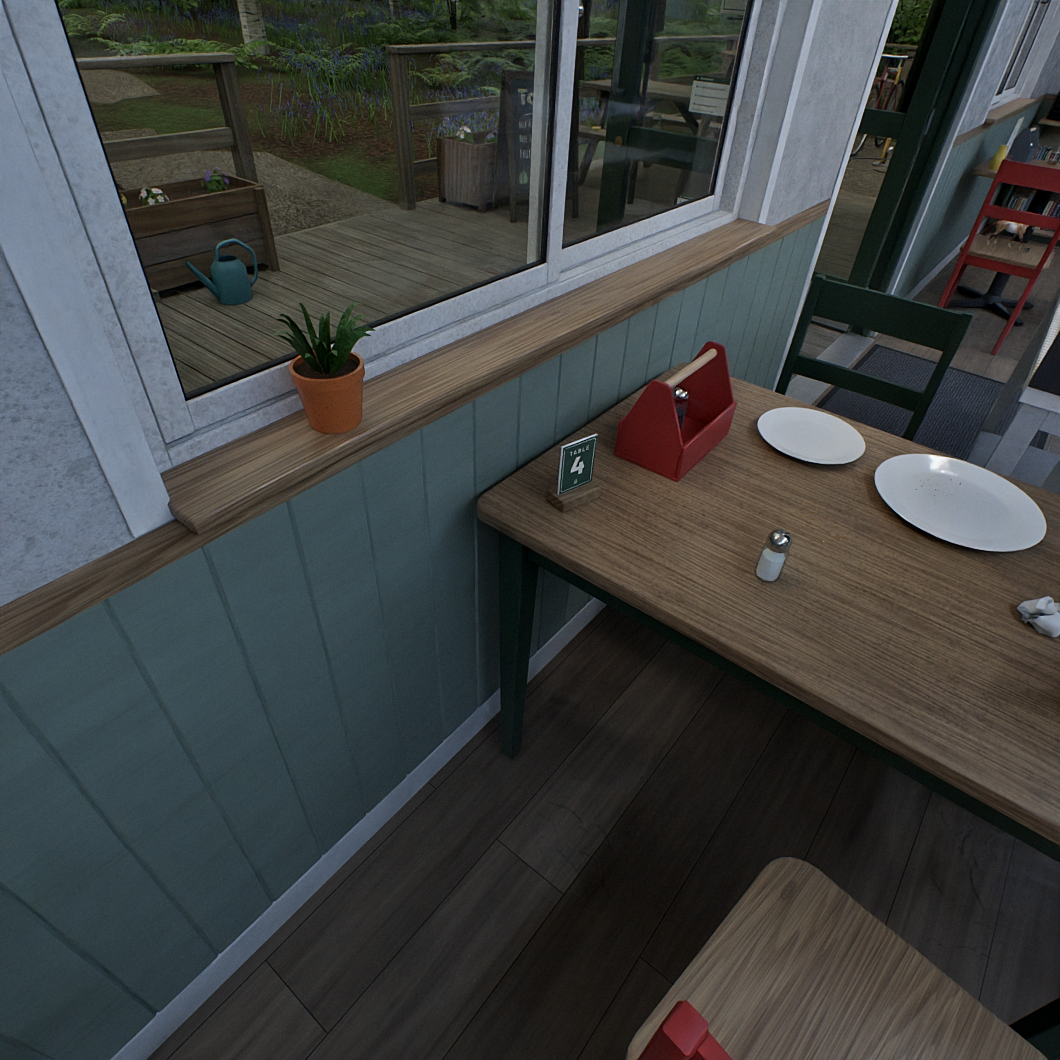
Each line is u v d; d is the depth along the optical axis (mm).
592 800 1476
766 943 855
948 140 2953
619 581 936
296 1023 1134
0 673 613
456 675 1373
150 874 901
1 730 637
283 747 1013
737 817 1460
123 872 855
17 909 746
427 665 1257
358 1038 1123
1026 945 1283
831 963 840
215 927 1080
